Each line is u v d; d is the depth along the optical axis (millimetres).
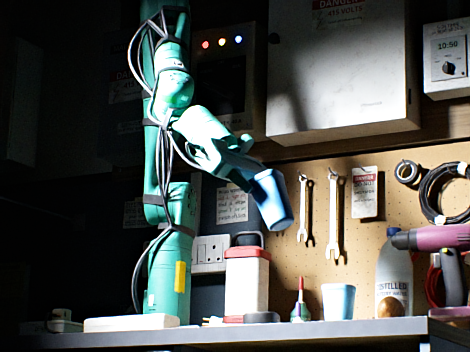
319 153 2659
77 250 2962
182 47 2411
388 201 2547
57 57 3154
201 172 2830
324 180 2638
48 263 2999
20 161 3049
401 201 2532
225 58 2736
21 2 3271
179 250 2464
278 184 2124
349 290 2299
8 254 3073
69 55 3134
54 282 2974
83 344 2334
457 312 2281
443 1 2595
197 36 2793
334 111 2558
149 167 2511
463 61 2463
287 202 2121
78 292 2929
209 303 2730
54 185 3051
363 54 2556
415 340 2087
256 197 2129
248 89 2683
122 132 2818
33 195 3079
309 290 2591
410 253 2492
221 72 2731
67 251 2977
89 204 2978
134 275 2462
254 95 2677
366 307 2513
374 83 2525
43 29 3205
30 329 2496
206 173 2822
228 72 2721
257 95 2690
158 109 2308
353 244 2564
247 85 2687
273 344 2205
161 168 2538
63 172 3047
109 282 2888
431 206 2470
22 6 3266
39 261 3015
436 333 2019
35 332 2483
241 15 2831
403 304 2381
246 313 2291
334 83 2575
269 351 2323
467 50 2469
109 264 2902
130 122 2813
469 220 2419
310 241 2619
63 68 3134
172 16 2515
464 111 2507
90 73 3082
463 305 2298
